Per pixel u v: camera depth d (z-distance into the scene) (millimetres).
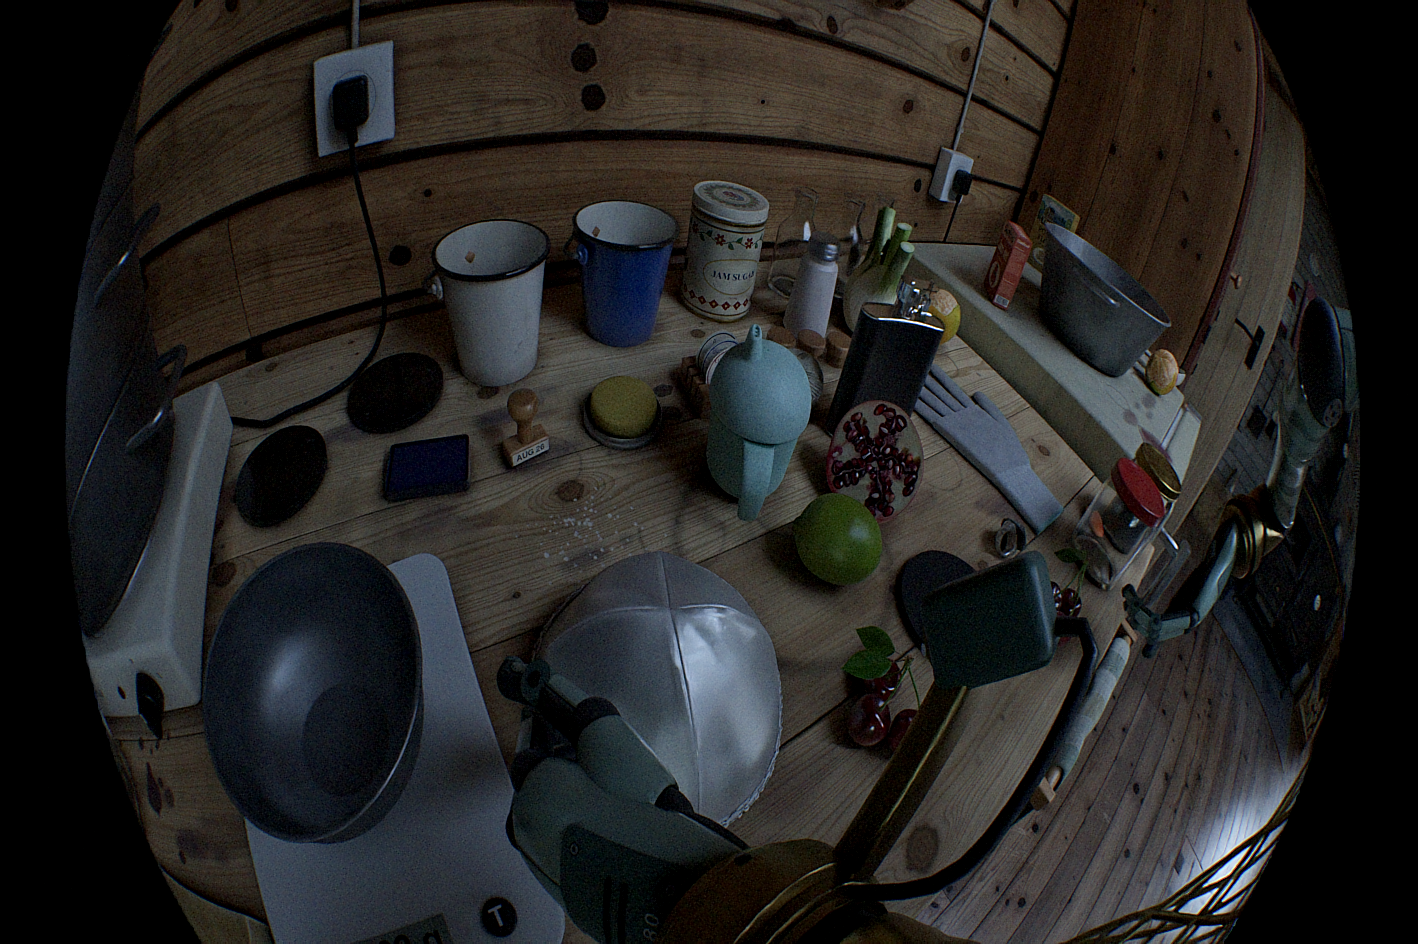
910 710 293
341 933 146
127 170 99
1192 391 1395
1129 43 671
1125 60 699
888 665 278
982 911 841
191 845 123
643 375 511
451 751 231
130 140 88
